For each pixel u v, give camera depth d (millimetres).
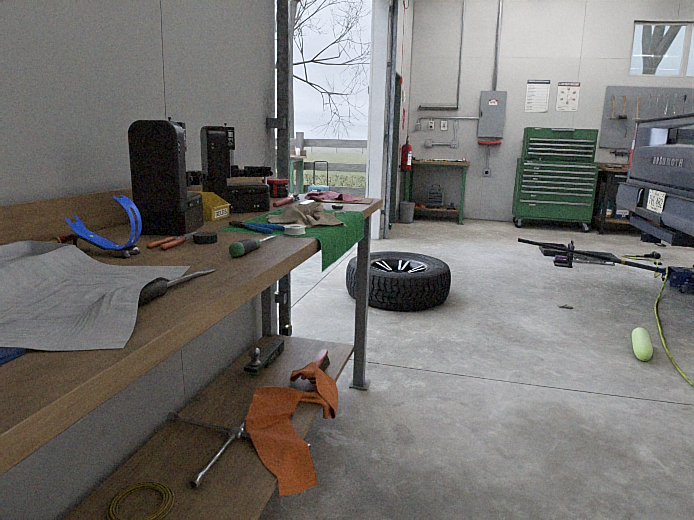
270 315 2209
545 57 6413
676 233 2899
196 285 763
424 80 6920
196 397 1686
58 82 1062
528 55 6465
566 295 3600
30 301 662
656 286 3890
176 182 1084
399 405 2029
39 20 992
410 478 1577
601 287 3829
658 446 1750
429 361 2452
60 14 1044
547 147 6258
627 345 2687
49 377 455
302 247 1057
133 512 1141
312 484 1361
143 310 645
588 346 2668
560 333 2853
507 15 6414
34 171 1025
